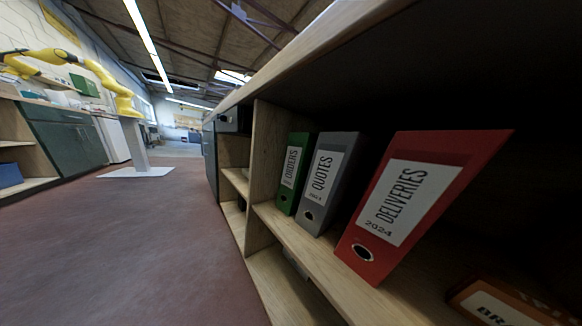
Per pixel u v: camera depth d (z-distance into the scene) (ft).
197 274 1.600
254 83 0.757
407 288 0.631
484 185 1.162
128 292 1.348
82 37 7.350
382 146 1.156
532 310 0.422
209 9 6.904
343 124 1.400
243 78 15.879
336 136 0.692
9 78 3.242
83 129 3.922
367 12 0.278
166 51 10.457
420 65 0.402
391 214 0.527
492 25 0.267
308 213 1.191
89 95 6.929
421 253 0.882
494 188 1.124
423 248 0.936
